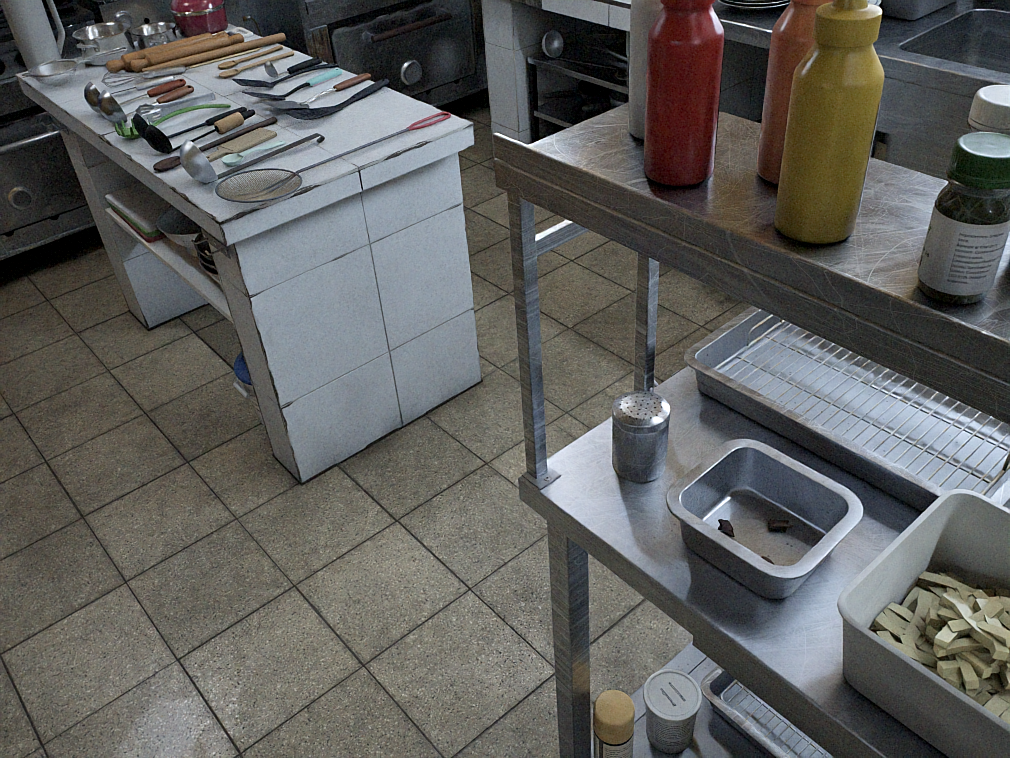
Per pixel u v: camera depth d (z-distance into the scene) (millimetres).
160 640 2038
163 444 2583
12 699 1942
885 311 597
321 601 2095
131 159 2154
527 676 1899
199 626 2062
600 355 2776
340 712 1862
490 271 3217
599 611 2018
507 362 2780
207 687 1932
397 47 3964
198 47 2691
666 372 2686
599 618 2003
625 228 761
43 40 2637
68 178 3361
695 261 714
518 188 853
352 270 2205
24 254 3564
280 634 2029
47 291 3322
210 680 1945
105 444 2601
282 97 2384
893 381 1218
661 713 1468
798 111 645
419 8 3951
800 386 1223
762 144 771
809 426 1082
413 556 2184
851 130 634
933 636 853
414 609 2058
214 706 1894
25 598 2164
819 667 885
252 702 1895
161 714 1887
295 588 2132
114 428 2658
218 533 2290
